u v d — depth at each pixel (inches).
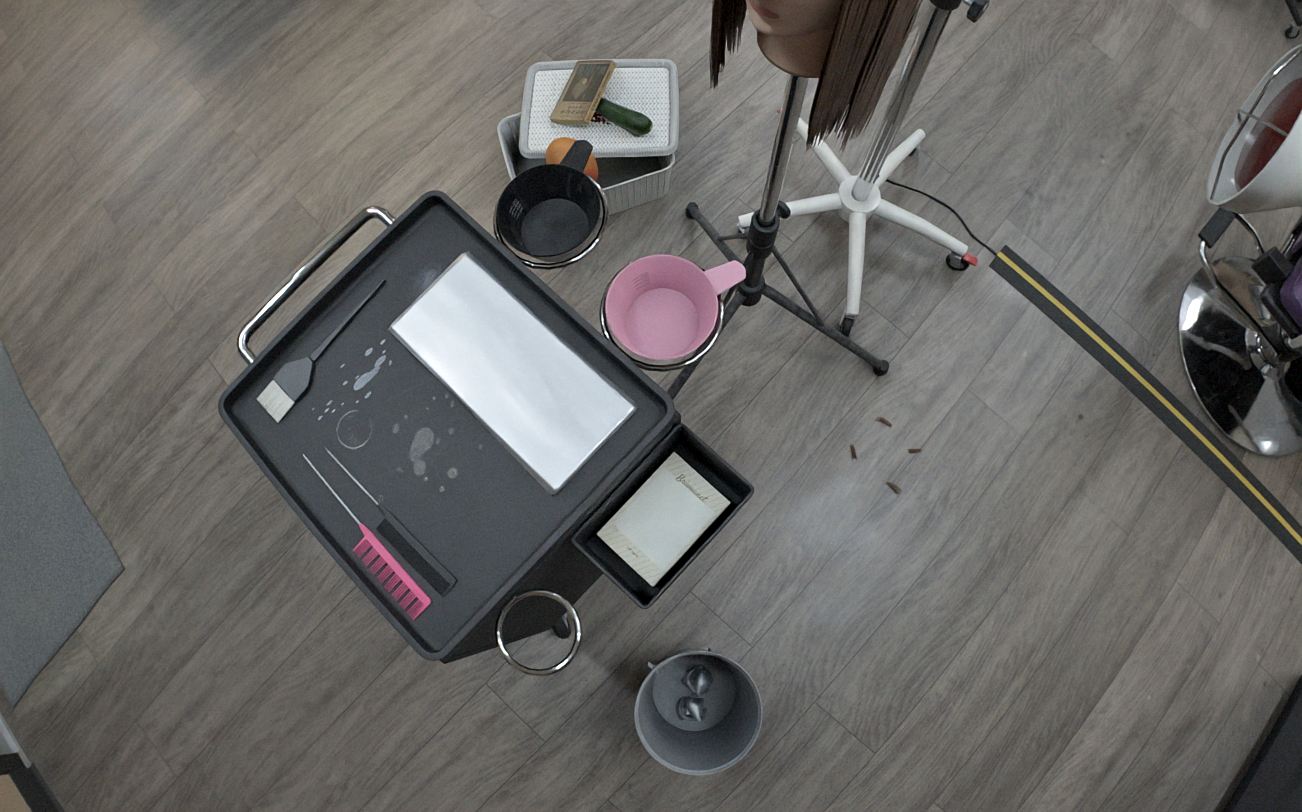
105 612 59.73
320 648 59.39
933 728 57.18
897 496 63.07
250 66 77.94
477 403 31.97
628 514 33.19
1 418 65.27
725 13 28.33
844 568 61.35
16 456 64.02
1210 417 64.16
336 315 33.39
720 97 75.03
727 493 34.99
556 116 66.76
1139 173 72.71
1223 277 68.23
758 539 62.18
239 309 68.74
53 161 75.26
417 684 58.63
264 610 60.26
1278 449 62.87
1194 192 72.13
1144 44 78.37
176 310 68.84
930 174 72.32
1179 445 63.87
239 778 55.65
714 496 33.39
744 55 76.68
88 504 62.85
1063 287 68.69
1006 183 72.08
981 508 62.61
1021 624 59.54
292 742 56.85
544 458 31.26
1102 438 64.24
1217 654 57.83
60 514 62.29
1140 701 56.99
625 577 33.89
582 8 78.91
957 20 78.54
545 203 37.83
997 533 61.94
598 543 34.35
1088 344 66.69
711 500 33.34
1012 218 70.89
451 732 57.47
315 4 80.48
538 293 33.51
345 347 32.93
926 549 61.68
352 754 56.71
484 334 32.88
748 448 64.45
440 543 30.36
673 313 36.02
